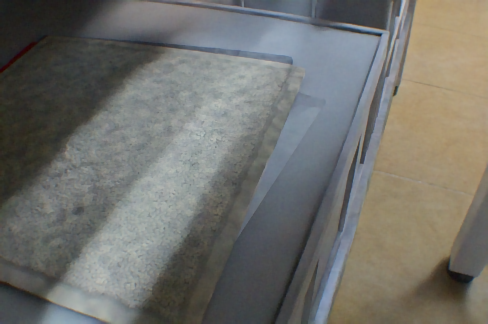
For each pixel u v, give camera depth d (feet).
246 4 1.746
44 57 1.348
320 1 1.626
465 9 4.500
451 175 2.664
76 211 0.879
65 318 0.744
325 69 1.312
